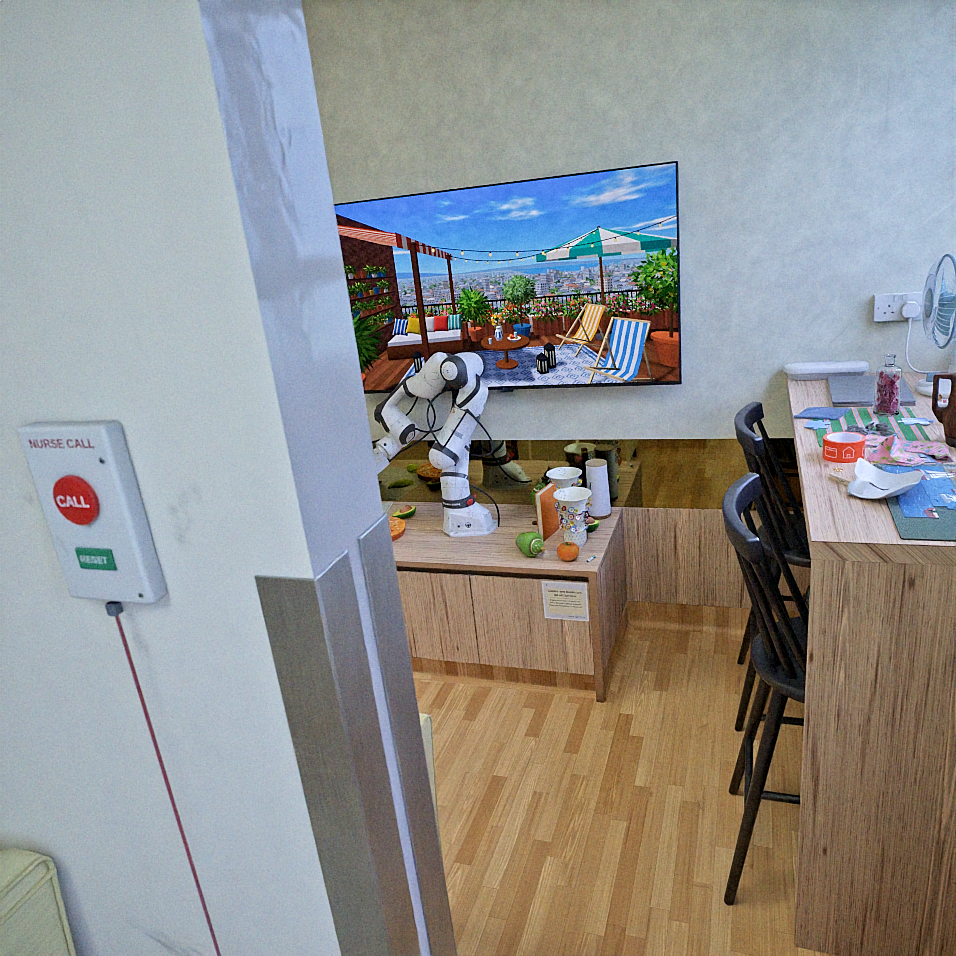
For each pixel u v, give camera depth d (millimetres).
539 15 2537
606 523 2985
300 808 657
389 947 684
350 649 609
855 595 1488
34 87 491
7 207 531
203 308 509
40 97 492
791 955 1821
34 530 641
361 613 631
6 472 627
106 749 717
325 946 716
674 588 3166
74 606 659
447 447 2881
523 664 2858
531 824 2291
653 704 2759
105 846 776
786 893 1978
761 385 2726
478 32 2615
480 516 3014
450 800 2421
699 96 2471
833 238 2491
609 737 2618
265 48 497
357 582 624
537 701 2849
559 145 2660
